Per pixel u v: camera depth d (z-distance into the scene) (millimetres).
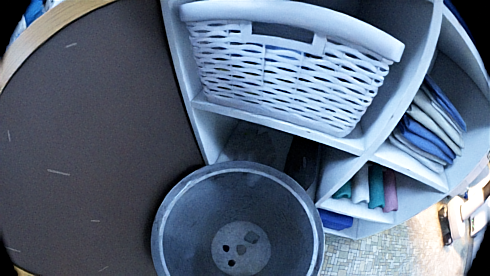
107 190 203
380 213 423
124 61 172
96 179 179
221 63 235
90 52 112
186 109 356
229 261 621
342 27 119
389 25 145
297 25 143
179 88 320
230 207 597
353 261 572
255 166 390
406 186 386
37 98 60
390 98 175
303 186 425
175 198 362
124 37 151
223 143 603
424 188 278
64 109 105
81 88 122
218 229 718
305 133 279
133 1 126
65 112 108
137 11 144
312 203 317
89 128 152
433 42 53
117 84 177
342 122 231
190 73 297
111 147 200
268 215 566
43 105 72
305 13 126
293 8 126
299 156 447
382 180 437
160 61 240
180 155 405
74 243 125
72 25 65
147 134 274
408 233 571
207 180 408
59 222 104
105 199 200
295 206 381
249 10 145
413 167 213
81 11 62
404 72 130
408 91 128
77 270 114
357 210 445
